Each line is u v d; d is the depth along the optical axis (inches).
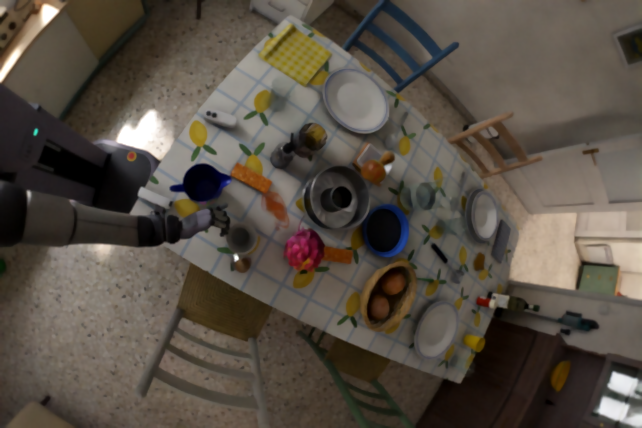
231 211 28.09
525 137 71.39
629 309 42.11
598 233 107.96
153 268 50.32
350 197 29.99
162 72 49.53
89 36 32.91
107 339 45.81
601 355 39.18
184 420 51.17
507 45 48.27
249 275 28.78
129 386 46.93
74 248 43.53
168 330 29.29
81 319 43.62
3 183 6.89
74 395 40.98
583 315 56.91
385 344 35.03
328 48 31.89
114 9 33.69
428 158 37.48
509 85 58.97
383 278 33.44
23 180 18.28
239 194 28.37
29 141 12.96
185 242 26.40
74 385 41.34
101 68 43.70
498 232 43.70
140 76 47.67
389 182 34.93
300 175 30.72
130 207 40.53
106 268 46.42
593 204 65.33
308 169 31.05
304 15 51.35
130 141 47.94
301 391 61.70
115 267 47.21
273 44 28.63
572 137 56.74
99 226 13.10
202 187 26.86
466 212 39.29
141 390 17.81
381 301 32.26
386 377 70.63
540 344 55.43
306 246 26.66
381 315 32.08
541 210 90.48
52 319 40.55
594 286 114.60
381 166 28.44
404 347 36.25
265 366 58.63
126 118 47.26
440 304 37.13
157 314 50.40
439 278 38.32
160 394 49.58
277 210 29.81
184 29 50.45
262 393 27.07
